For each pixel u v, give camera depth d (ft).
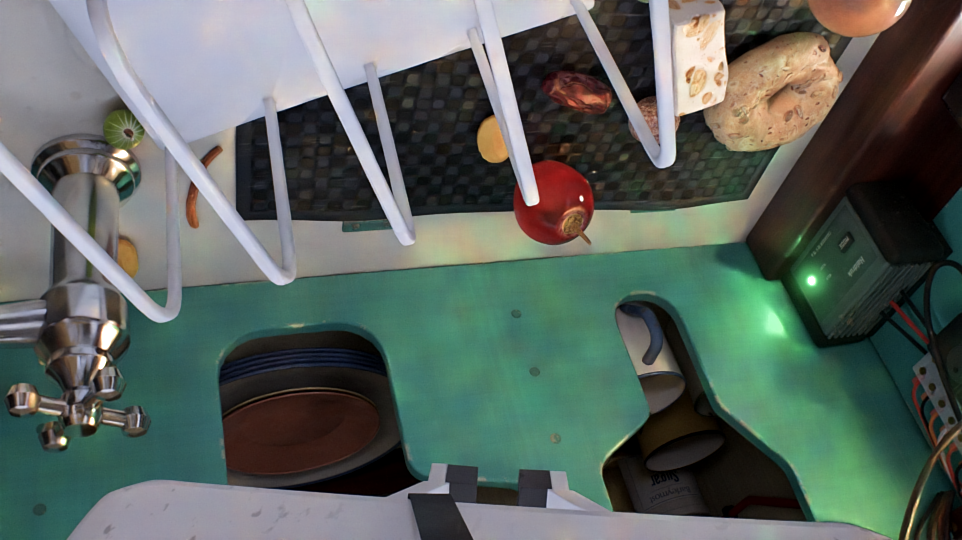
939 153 2.012
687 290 2.268
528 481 0.845
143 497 0.683
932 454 1.218
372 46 1.467
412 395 1.919
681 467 2.821
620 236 2.251
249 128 1.627
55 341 1.341
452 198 1.939
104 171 1.563
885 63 1.849
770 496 2.791
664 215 2.223
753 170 2.139
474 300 2.112
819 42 1.743
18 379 1.753
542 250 2.214
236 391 2.157
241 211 1.805
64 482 1.645
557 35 1.631
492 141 1.768
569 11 1.507
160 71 1.402
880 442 2.090
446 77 1.648
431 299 2.088
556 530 0.677
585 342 2.100
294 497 0.704
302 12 0.874
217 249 1.899
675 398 2.347
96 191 1.533
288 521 0.663
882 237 1.962
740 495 2.960
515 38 1.612
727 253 2.380
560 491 0.823
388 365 1.956
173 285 1.309
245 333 1.932
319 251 1.994
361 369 2.111
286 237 1.302
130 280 1.148
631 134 1.916
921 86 1.805
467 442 1.875
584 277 2.225
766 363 2.171
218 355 1.883
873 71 1.886
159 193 1.718
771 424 2.060
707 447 2.804
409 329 2.023
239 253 1.929
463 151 1.826
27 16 1.329
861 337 2.237
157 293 1.946
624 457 2.943
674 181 2.083
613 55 1.708
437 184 1.888
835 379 2.183
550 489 0.827
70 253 1.441
